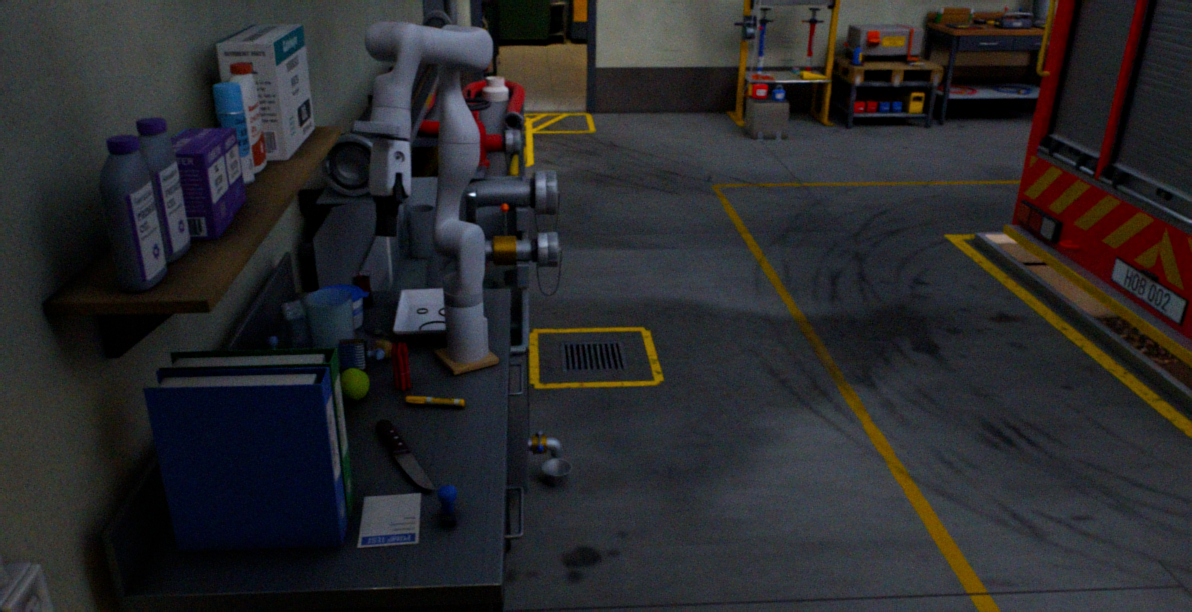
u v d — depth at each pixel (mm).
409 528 1648
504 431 1949
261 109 2013
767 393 3908
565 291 4885
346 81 3685
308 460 1531
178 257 1505
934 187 6641
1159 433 3638
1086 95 4758
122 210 1330
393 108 1680
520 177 4611
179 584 1515
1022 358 4215
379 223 1736
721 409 3785
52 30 1396
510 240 3284
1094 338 4409
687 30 8517
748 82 7872
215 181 1592
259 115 1969
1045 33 4923
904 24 8477
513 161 5786
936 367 4131
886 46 8207
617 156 7360
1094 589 2821
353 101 3827
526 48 12310
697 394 3896
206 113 2063
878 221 5950
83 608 1458
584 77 10439
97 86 1540
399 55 1662
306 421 1501
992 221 5964
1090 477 3361
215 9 2136
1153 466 3428
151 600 1493
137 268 1369
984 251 5466
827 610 2732
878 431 3638
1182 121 4066
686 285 4969
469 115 2029
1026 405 3830
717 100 8795
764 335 4417
